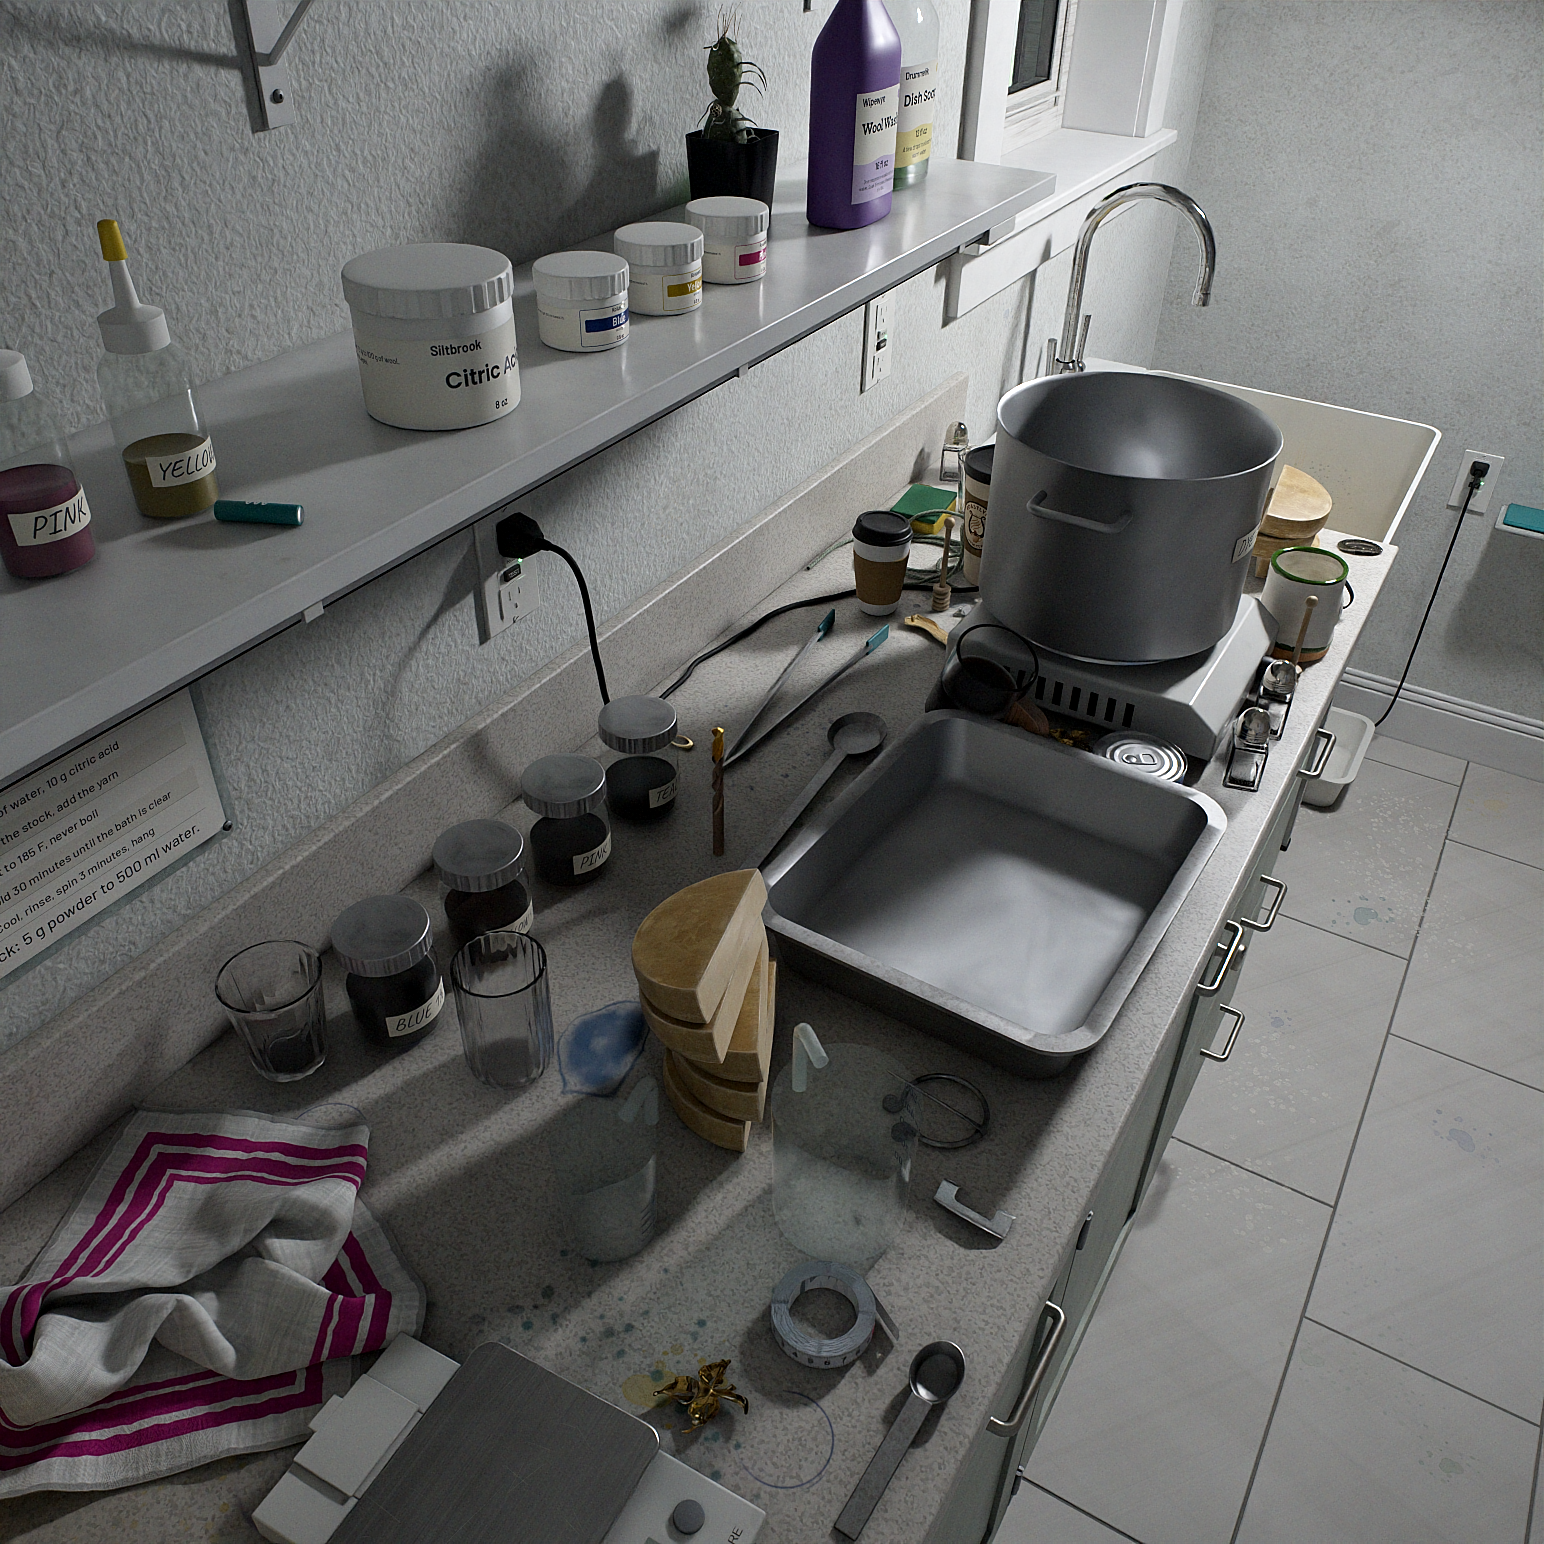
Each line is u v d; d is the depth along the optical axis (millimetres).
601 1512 696
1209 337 2721
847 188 1116
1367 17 2308
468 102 949
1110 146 2178
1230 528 1213
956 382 1831
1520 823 2703
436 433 773
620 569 1312
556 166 1049
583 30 1026
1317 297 2578
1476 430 2551
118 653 576
